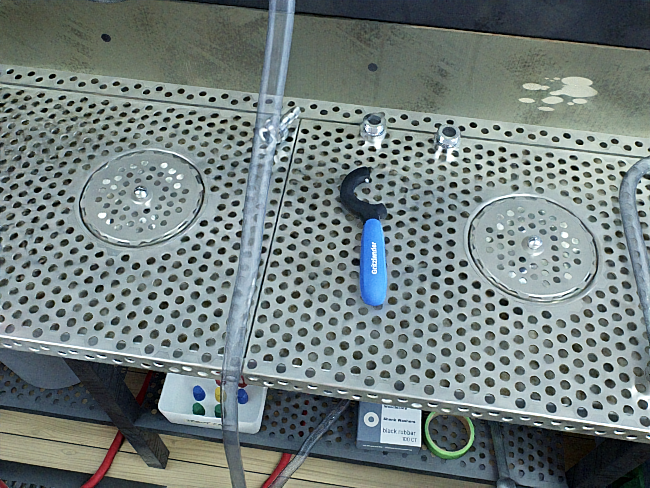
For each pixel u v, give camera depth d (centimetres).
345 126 79.2
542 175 75.2
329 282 66.6
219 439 109.6
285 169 80.5
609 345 63.0
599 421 58.7
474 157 76.7
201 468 135.6
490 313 64.8
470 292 66.2
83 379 94.1
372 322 68.6
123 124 78.9
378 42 73.0
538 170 81.1
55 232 74.6
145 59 80.3
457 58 73.2
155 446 124.9
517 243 69.6
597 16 66.8
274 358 61.7
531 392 60.2
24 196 72.4
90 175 74.2
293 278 66.8
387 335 63.3
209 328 63.5
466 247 69.3
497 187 74.1
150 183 73.6
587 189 74.1
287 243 69.3
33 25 78.5
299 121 80.9
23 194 77.7
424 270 67.6
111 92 82.0
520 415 59.5
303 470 135.6
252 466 136.0
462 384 60.5
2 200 72.0
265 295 65.6
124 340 62.6
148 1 73.0
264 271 67.7
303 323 63.9
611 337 63.5
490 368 65.9
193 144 77.2
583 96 75.0
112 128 78.5
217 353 62.0
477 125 79.7
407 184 74.2
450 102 78.8
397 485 134.2
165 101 81.4
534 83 74.5
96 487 132.0
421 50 73.1
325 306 65.0
